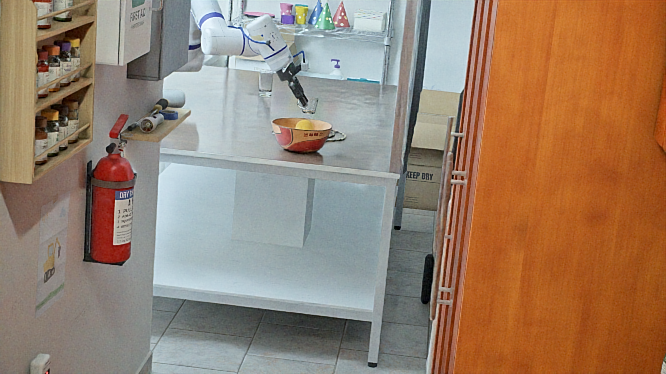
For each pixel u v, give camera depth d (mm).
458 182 2273
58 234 2922
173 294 4384
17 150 2437
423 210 6567
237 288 4409
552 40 1840
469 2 6598
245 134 4577
